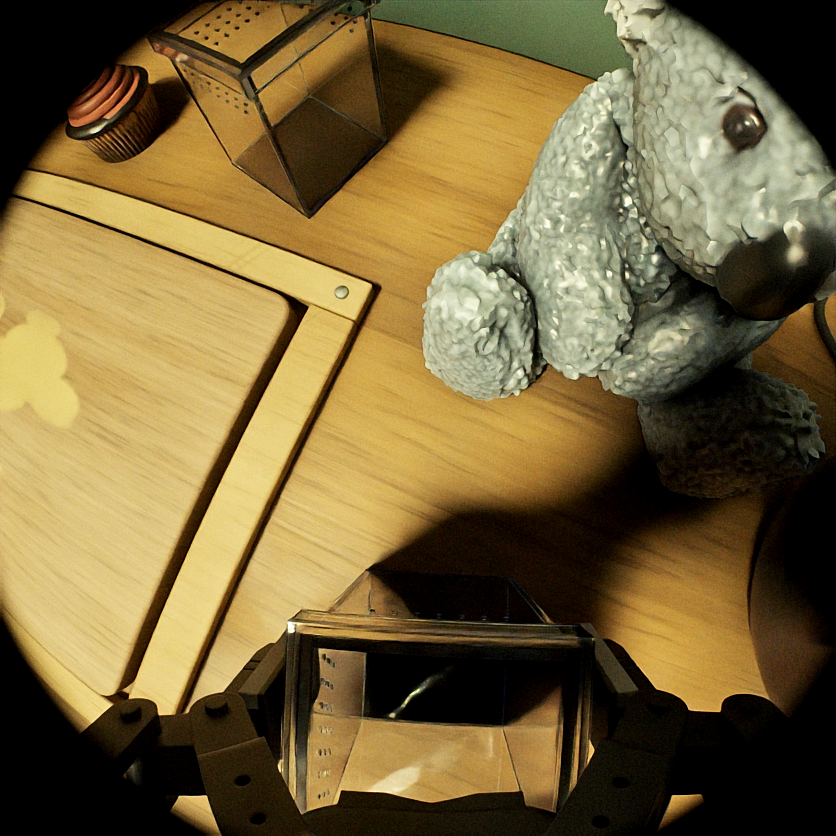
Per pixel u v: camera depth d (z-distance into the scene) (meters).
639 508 0.195
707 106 0.076
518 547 0.193
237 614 0.190
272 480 0.191
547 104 0.242
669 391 0.171
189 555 0.185
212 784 0.054
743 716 0.068
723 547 0.190
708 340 0.154
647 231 0.144
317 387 0.199
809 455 0.133
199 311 0.203
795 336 0.210
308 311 0.207
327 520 0.197
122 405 0.194
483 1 0.222
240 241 0.216
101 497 0.186
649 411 0.187
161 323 0.202
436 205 0.229
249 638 0.187
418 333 0.214
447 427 0.204
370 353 0.213
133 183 0.239
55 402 0.195
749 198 0.077
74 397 0.195
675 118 0.085
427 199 0.230
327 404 0.208
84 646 0.172
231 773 0.057
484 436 0.203
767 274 0.079
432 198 0.230
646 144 0.098
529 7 0.215
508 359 0.165
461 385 0.182
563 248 0.156
